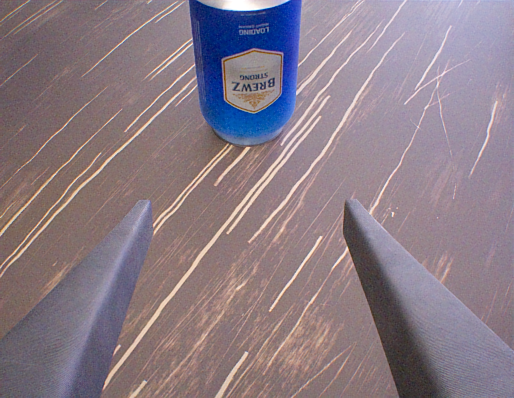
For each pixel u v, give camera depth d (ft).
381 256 0.353
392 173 1.069
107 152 1.108
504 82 1.277
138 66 1.294
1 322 0.844
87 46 1.363
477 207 1.013
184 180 1.058
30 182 1.056
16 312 0.860
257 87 0.947
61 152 1.110
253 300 0.892
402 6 1.493
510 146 1.124
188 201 1.025
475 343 0.244
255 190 1.042
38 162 1.092
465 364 0.227
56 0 1.553
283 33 0.873
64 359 0.233
